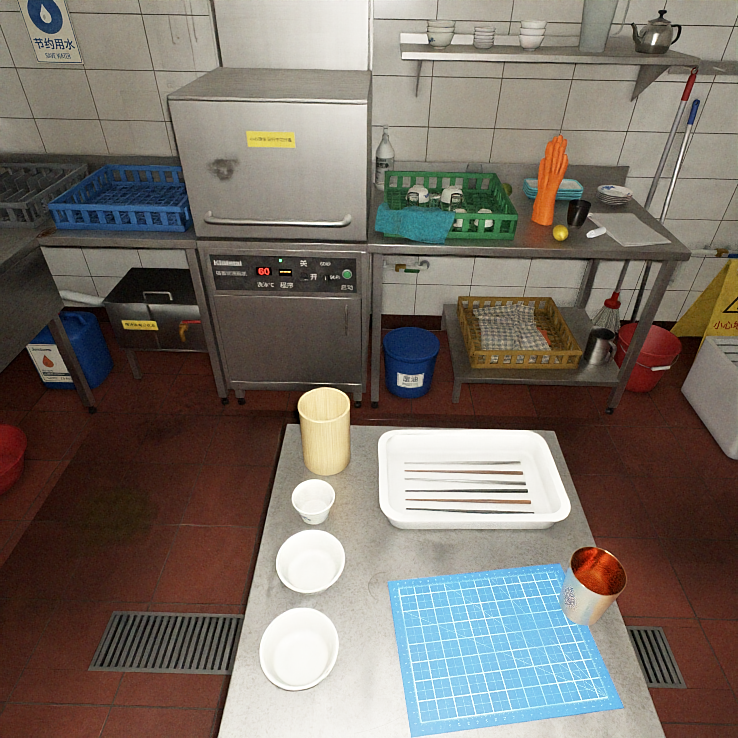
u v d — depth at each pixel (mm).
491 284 2789
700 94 2200
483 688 720
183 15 2067
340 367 2256
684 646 1595
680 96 2207
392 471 1030
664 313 2879
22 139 2375
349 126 1647
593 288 2793
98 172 2216
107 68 2188
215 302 2064
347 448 1014
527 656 755
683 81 2172
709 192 2457
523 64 2146
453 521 885
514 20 2052
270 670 701
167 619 1636
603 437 2312
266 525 930
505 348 2473
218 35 2106
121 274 2801
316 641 758
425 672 736
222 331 2151
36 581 1730
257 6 1977
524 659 752
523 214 2156
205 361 2713
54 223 2004
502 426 2358
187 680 1497
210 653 1557
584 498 2040
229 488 2052
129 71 2193
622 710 704
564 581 781
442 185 2435
